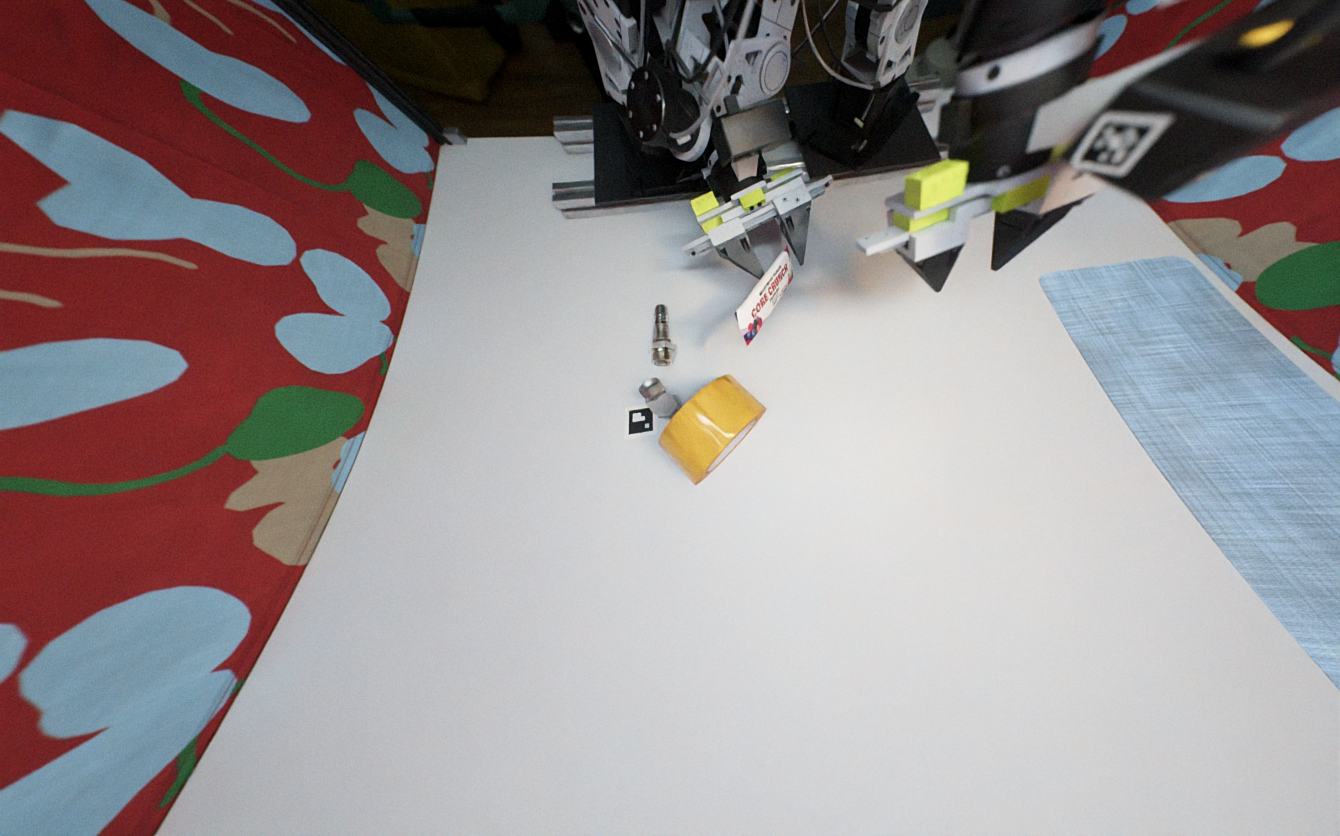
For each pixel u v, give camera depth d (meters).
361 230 0.454
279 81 0.433
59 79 0.330
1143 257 0.521
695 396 0.322
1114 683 0.344
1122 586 0.369
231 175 0.378
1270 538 0.391
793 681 0.333
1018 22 0.174
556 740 0.323
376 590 0.363
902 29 0.424
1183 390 0.445
